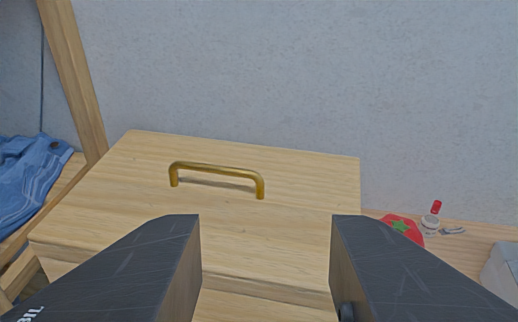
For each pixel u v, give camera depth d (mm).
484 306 76
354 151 564
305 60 496
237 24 483
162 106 574
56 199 556
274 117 553
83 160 628
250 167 456
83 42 534
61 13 479
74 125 624
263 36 487
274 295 335
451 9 433
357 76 497
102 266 90
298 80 514
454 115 506
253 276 327
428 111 509
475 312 74
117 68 549
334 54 485
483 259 535
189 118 579
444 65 470
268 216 387
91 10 504
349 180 439
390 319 72
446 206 595
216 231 369
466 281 84
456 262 530
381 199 608
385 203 612
